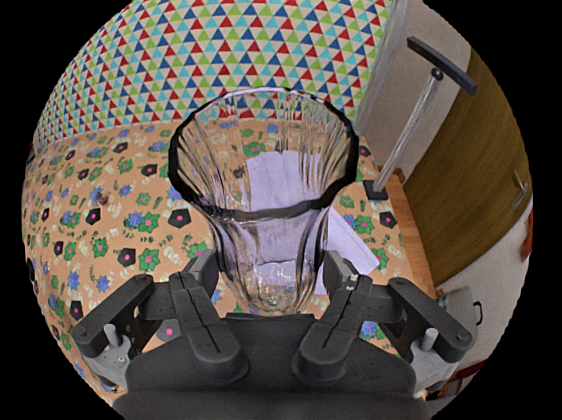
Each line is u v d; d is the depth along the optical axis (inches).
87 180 20.97
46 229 16.73
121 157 23.20
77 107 21.06
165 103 24.73
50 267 14.78
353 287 3.88
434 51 11.47
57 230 17.11
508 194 30.90
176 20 16.17
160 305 3.81
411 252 62.44
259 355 2.40
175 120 27.04
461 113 43.77
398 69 46.38
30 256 13.99
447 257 52.45
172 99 24.46
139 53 18.33
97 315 2.51
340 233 20.91
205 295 3.20
